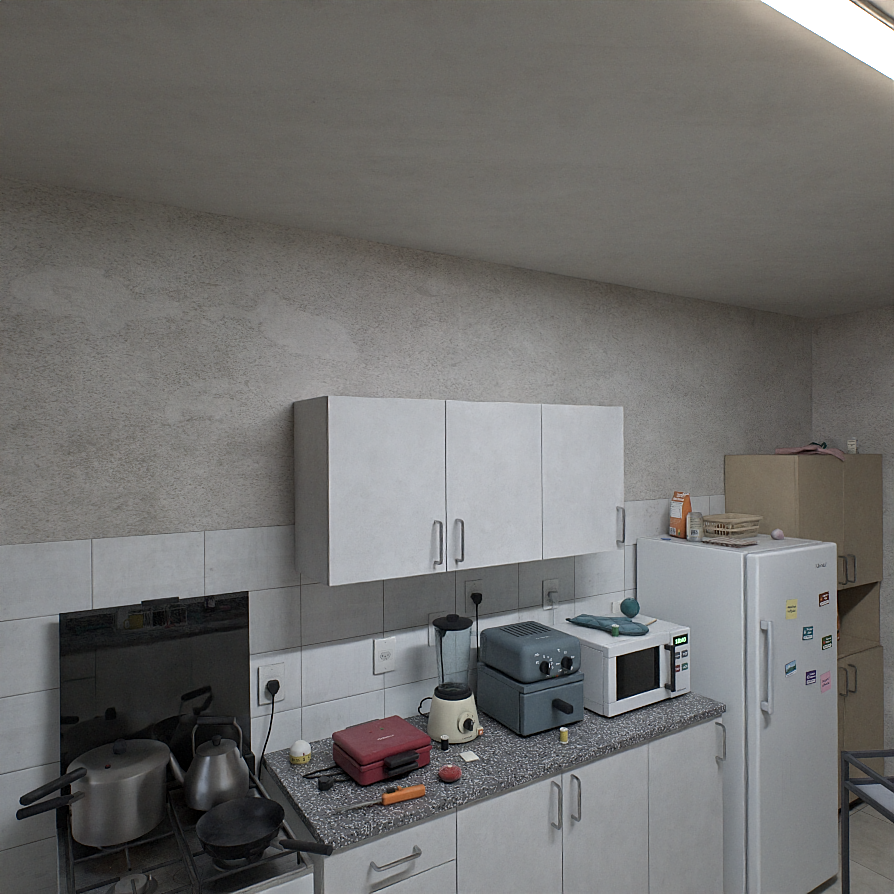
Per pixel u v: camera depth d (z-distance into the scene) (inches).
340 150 62.25
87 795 61.98
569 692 88.19
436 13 42.66
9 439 67.79
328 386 86.32
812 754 102.78
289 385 83.53
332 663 86.28
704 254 96.93
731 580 98.84
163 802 66.45
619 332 115.01
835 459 124.12
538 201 75.53
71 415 70.74
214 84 50.82
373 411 76.53
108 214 72.67
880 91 52.44
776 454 131.40
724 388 130.62
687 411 124.63
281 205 76.27
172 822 66.01
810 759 102.48
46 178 68.25
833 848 105.96
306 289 84.75
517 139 60.24
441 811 70.11
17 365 68.17
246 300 80.68
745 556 97.38
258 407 81.43
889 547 134.12
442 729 83.83
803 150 62.87
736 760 98.31
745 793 97.54
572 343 109.15
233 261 79.86
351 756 74.77
